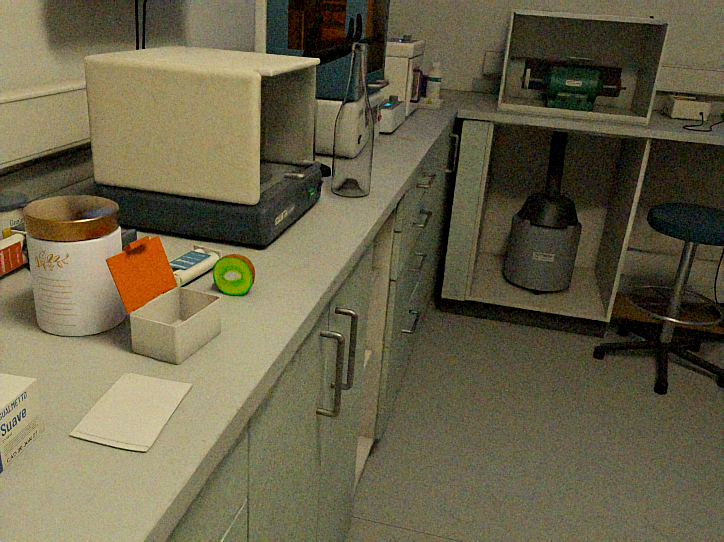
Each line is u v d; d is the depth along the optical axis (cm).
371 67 168.6
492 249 336.1
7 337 75.0
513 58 290.7
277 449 86.8
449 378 246.3
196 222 105.3
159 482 55.0
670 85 287.4
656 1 281.7
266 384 72.7
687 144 296.9
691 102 269.4
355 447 149.0
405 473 195.4
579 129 249.1
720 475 204.4
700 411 237.0
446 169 266.6
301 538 108.9
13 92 109.7
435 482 192.6
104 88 100.8
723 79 281.8
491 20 299.4
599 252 319.9
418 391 236.7
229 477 70.3
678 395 246.0
